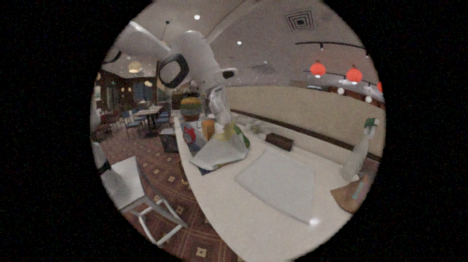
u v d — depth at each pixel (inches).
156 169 34.02
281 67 89.69
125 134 51.15
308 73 79.68
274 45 49.45
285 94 17.04
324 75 65.03
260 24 30.05
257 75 146.86
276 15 20.27
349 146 7.12
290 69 87.61
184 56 5.58
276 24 26.99
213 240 11.06
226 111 8.10
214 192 6.00
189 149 11.64
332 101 9.70
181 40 4.49
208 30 48.79
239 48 62.97
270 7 16.03
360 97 47.06
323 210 2.85
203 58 6.24
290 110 16.78
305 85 112.93
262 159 11.15
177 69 5.82
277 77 135.22
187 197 26.01
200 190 5.89
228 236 2.49
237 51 68.99
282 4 12.19
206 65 6.74
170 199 21.81
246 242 2.09
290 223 2.97
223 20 36.34
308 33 24.00
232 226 3.25
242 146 11.76
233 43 55.12
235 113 29.29
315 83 102.63
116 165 6.05
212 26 43.99
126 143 40.31
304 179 7.05
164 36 40.29
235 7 24.84
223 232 2.74
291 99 16.20
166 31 34.88
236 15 27.10
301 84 117.95
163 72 5.58
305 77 95.89
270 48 55.22
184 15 24.95
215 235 13.10
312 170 7.96
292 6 11.26
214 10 26.55
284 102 17.57
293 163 9.96
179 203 21.83
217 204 4.90
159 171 33.72
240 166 9.86
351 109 6.87
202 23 38.47
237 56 80.28
